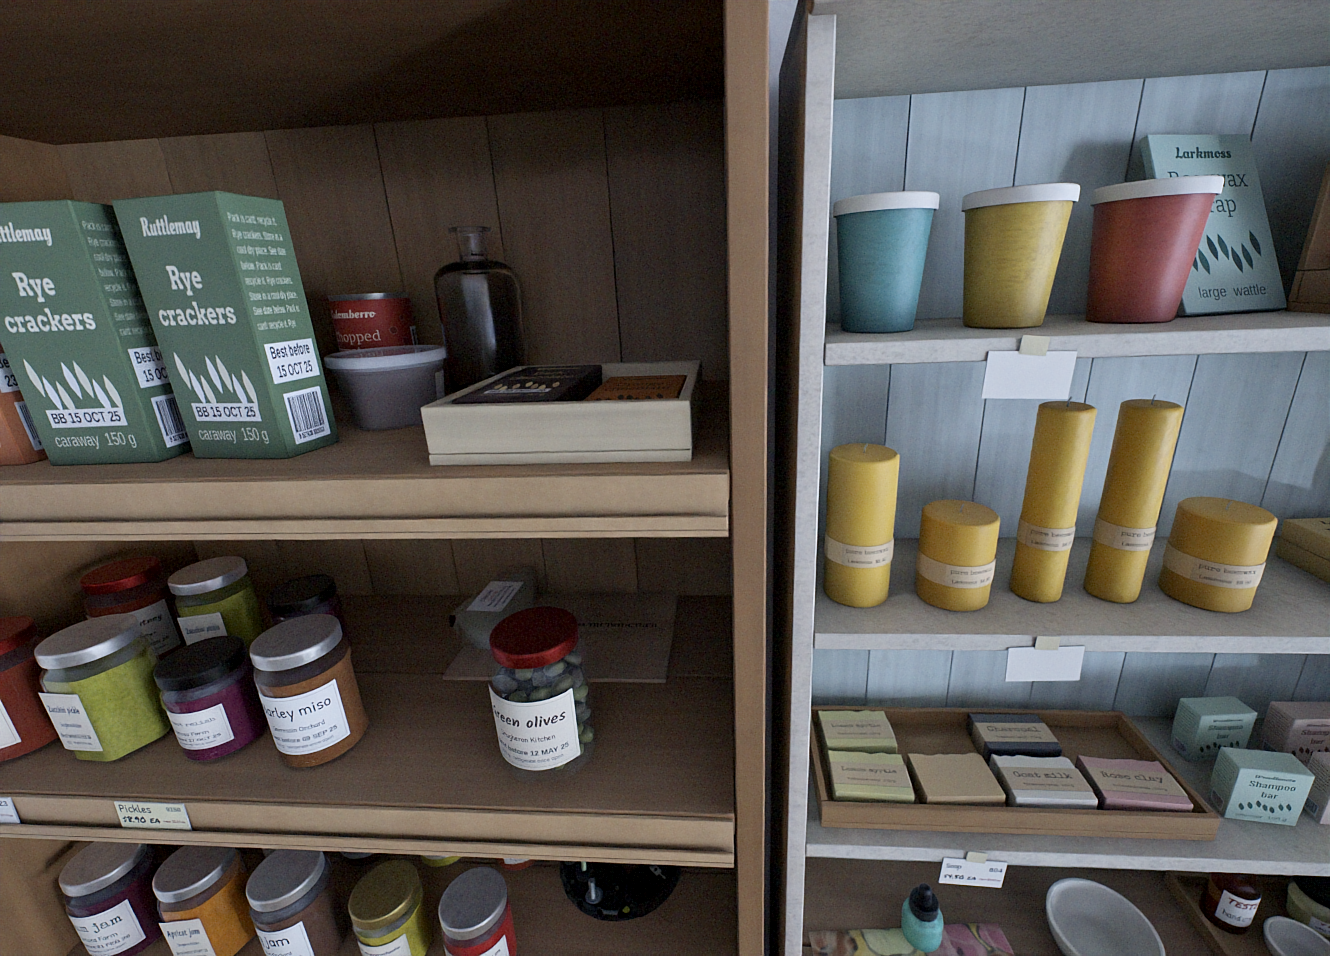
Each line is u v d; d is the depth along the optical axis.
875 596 0.554
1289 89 0.530
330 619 0.513
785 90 0.502
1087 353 0.427
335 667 0.491
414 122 0.593
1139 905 0.795
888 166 0.574
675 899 0.653
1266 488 0.649
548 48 0.426
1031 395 0.438
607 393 0.441
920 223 0.457
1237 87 0.533
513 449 0.372
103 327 0.386
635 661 0.613
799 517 0.486
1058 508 0.520
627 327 0.644
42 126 0.558
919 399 0.646
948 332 0.473
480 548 0.749
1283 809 0.596
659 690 0.575
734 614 0.382
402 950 0.580
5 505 0.391
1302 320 0.448
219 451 0.418
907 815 0.607
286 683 0.472
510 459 0.374
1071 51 0.456
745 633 0.385
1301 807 0.592
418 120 0.592
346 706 0.506
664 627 0.671
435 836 0.463
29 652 0.535
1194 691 0.739
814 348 0.440
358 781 0.483
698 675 0.596
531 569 0.732
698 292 0.626
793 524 0.493
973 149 0.564
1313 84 0.528
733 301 0.317
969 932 0.767
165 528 0.380
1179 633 0.499
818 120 0.392
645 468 0.357
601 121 0.580
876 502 0.521
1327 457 0.633
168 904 0.585
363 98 0.518
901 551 0.666
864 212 0.457
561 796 0.461
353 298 0.569
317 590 0.614
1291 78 0.527
